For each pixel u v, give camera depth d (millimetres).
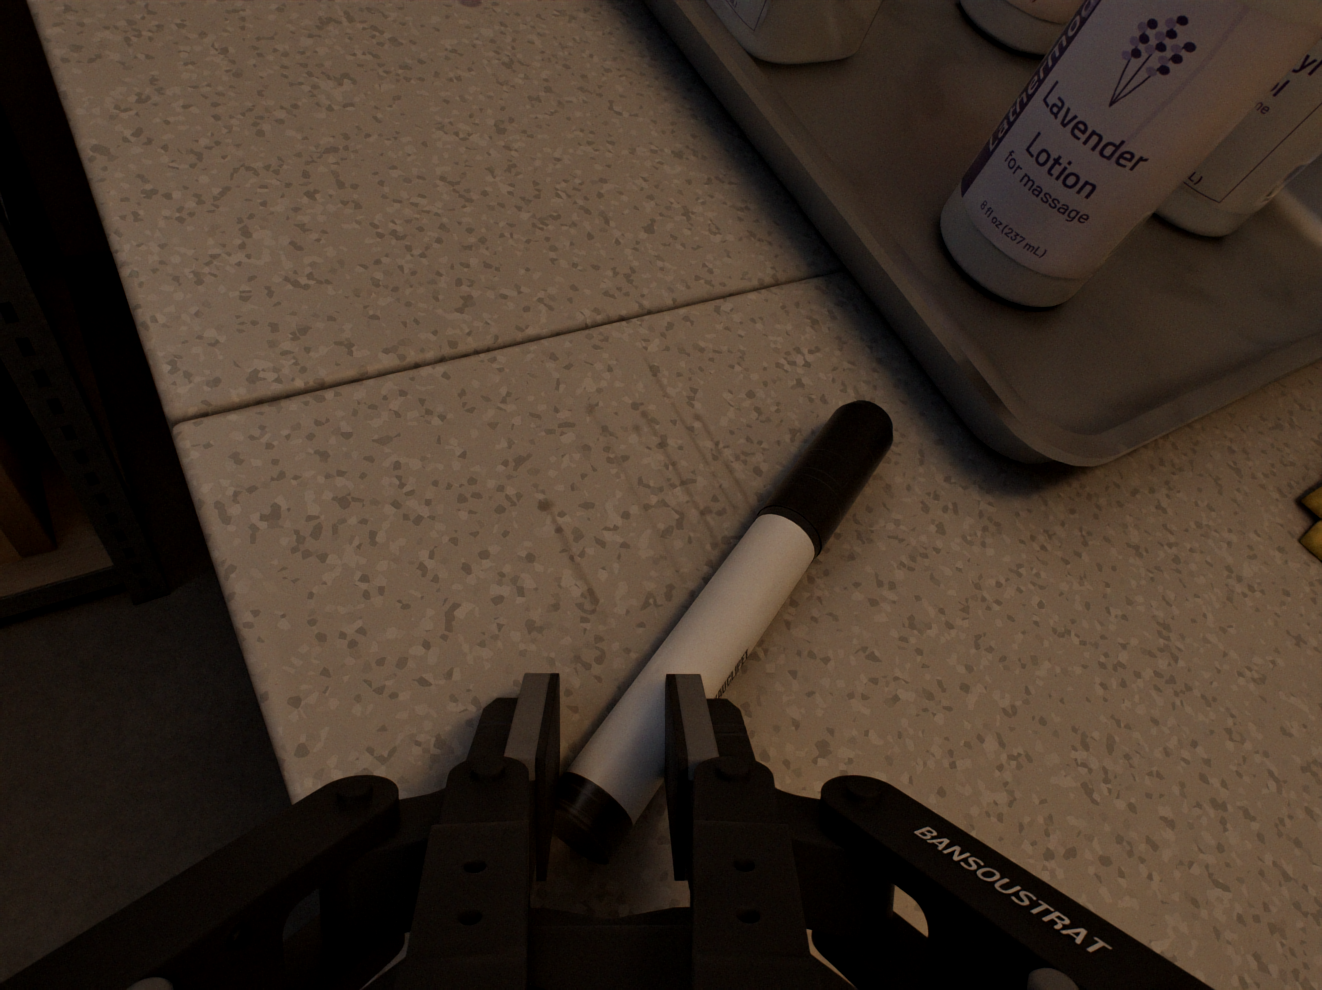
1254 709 244
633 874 180
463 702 188
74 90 243
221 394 209
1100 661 239
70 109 240
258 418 209
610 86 307
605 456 230
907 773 207
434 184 262
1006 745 218
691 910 107
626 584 213
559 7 322
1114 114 242
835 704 211
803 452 248
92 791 940
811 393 260
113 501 866
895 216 308
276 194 244
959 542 246
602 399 238
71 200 1077
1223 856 219
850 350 273
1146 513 272
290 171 250
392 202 254
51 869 898
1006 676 228
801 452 248
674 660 188
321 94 268
